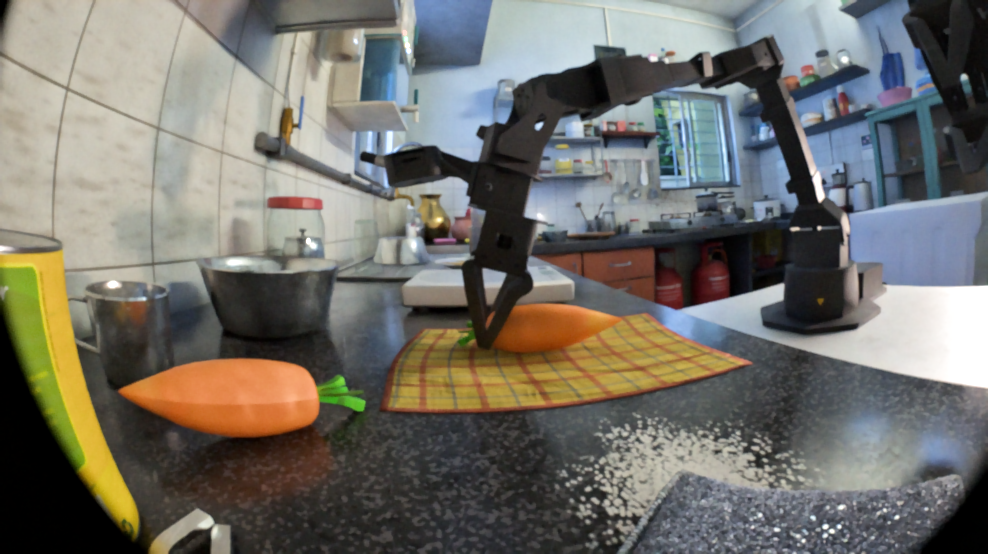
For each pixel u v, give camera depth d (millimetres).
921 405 86
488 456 141
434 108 2750
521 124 295
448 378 237
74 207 145
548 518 96
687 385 202
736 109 3323
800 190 472
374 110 975
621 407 186
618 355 273
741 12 3352
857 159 2143
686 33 3333
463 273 266
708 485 80
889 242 1004
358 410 173
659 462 125
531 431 166
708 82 430
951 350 183
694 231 2400
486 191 304
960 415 58
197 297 331
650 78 325
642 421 166
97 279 163
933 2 121
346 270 799
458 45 2494
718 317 561
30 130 89
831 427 110
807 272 441
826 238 451
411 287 444
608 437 154
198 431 104
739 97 3356
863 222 1141
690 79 386
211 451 94
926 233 835
